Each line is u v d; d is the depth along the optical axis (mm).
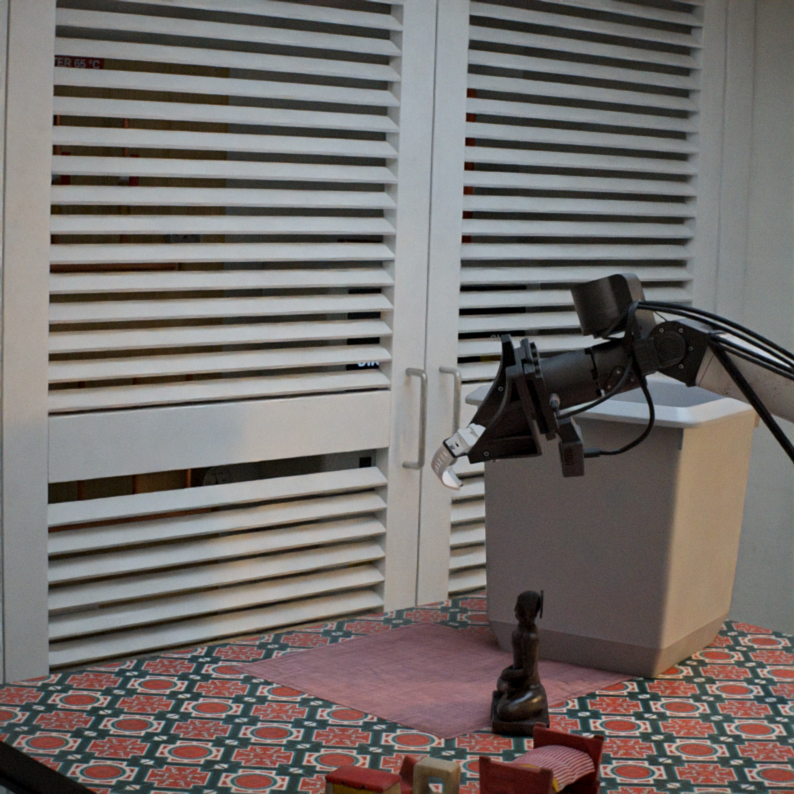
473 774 1698
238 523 2482
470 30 2693
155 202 2307
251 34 2390
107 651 2347
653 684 2032
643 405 1990
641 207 3034
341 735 1809
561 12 3551
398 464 2681
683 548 2037
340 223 2559
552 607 2098
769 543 3247
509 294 2836
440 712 1898
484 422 1824
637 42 3404
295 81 3224
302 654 2117
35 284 2194
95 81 2219
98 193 2259
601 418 2007
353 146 2555
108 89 2924
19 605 2235
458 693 1973
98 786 1620
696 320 1628
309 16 2448
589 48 2882
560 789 1477
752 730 1858
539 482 2083
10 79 2128
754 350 1675
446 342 2721
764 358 1635
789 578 3216
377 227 2600
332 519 3145
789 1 3121
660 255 3071
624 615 2046
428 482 2731
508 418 1756
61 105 2197
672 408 1971
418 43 2601
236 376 3216
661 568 2011
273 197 2461
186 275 2383
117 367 2313
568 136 2877
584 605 2073
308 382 2550
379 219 2624
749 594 3290
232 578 2483
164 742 1761
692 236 3127
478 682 2020
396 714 1885
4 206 2149
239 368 2443
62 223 2225
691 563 2071
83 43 2218
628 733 1842
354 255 2569
